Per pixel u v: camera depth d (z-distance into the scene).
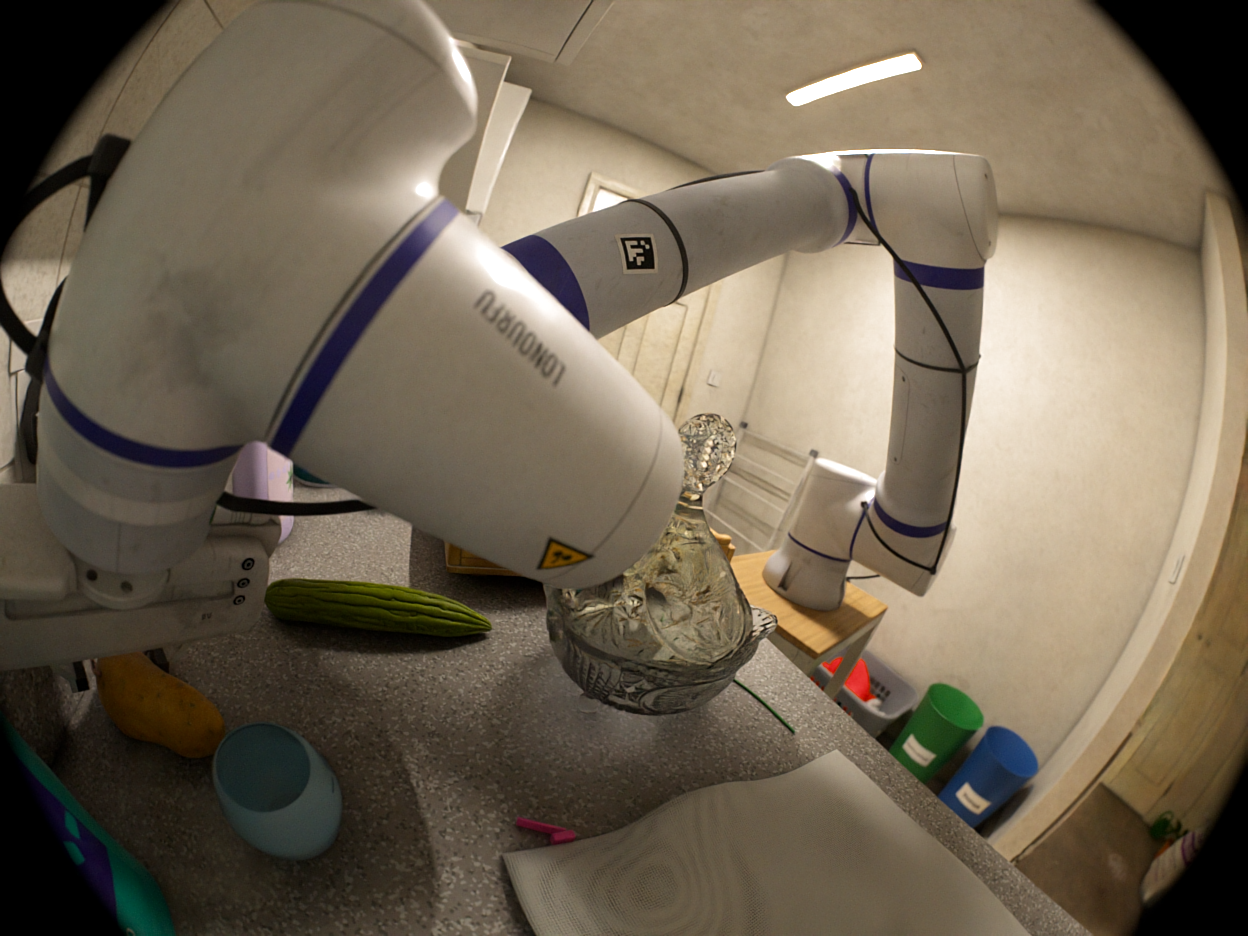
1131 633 0.600
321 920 0.071
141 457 0.056
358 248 0.071
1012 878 0.111
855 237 0.427
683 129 1.505
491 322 0.100
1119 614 0.665
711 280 0.333
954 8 0.269
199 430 0.072
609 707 0.277
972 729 1.018
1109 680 0.612
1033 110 0.428
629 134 1.645
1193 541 0.326
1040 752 0.795
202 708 0.108
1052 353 0.965
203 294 0.050
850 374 1.895
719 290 2.185
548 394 0.116
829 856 0.169
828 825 0.194
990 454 1.237
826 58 0.736
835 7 0.489
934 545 0.593
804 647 0.653
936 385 0.440
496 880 0.132
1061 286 0.875
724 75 1.012
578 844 0.161
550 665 0.305
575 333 0.130
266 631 0.217
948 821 0.183
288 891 0.075
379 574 0.340
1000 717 1.005
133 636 0.086
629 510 0.149
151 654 0.115
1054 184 0.652
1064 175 0.572
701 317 2.226
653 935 0.118
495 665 0.286
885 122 0.937
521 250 0.238
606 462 0.136
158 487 0.065
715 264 0.312
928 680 1.343
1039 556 1.012
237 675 0.170
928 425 0.481
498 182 1.525
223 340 0.059
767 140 1.400
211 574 0.128
